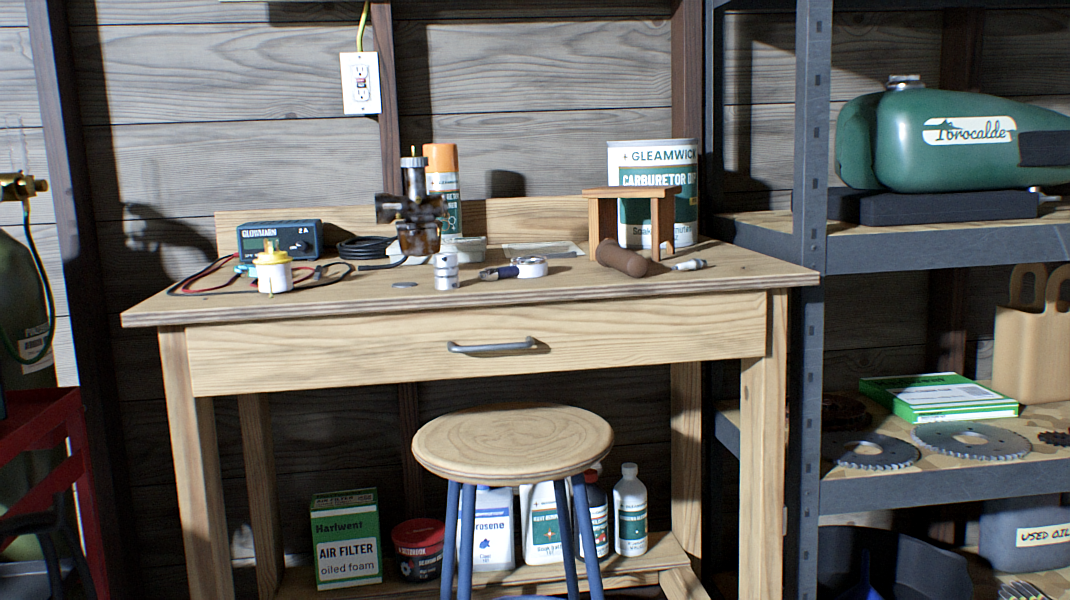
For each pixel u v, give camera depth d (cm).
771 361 124.2
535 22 169.6
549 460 121.1
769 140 180.5
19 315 135.3
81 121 161.1
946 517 192.9
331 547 159.1
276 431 177.4
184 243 168.1
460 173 173.0
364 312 111.0
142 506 176.4
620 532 168.5
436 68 168.6
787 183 182.8
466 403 181.9
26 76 158.8
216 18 161.5
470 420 140.1
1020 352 166.0
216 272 140.4
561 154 175.0
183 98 163.2
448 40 167.9
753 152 180.5
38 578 132.7
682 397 165.8
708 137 166.0
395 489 183.2
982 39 173.6
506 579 162.0
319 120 167.4
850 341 191.5
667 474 191.3
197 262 169.1
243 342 111.5
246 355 111.9
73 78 158.6
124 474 172.1
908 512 201.6
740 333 120.8
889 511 200.8
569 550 150.5
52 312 139.8
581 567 165.5
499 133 172.6
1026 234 132.0
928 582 171.8
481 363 116.4
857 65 180.2
